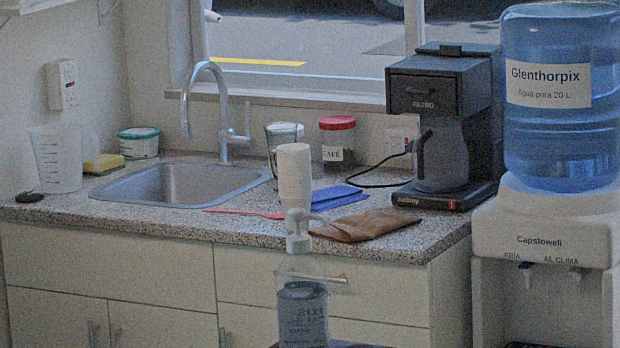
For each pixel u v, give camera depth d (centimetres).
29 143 410.4
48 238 394.1
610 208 351.7
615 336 350.9
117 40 438.7
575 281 357.6
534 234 352.1
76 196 400.2
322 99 416.6
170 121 441.0
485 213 357.0
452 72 363.1
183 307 380.5
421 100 368.1
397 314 355.0
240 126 431.3
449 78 363.8
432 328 353.4
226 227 369.6
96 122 433.5
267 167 417.4
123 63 441.8
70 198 398.8
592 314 364.1
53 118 417.9
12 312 404.9
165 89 439.3
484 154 381.7
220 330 372.5
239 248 369.6
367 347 243.8
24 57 406.2
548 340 370.6
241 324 374.2
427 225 363.7
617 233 346.8
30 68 408.6
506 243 355.6
